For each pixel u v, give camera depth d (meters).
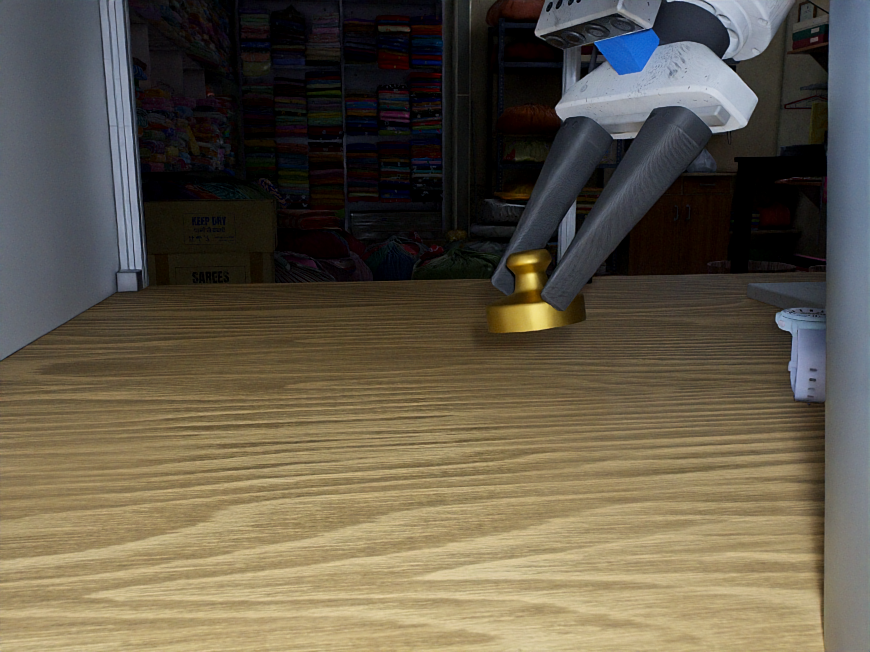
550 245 5.878
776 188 6.371
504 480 0.430
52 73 0.848
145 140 2.922
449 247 5.555
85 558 0.347
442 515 0.388
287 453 0.472
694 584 0.324
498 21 5.548
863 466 0.228
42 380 0.634
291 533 0.369
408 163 5.935
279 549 0.354
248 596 0.316
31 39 0.791
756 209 6.177
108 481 0.431
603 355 0.708
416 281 1.159
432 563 0.341
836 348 0.244
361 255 5.319
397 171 5.703
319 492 0.415
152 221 3.018
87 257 0.949
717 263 4.663
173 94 4.127
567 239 1.139
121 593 0.319
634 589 0.320
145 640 0.287
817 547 0.354
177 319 0.881
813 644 0.283
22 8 0.771
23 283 0.753
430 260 5.148
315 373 0.651
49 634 0.291
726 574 0.331
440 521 0.381
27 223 0.767
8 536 0.368
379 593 0.318
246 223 3.057
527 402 0.570
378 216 5.754
